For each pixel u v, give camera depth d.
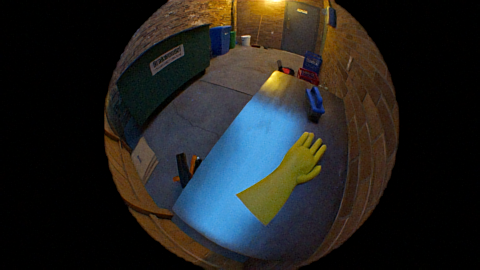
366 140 0.230
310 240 0.156
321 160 0.320
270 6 2.088
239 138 0.366
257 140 0.364
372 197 0.077
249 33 3.243
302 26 2.275
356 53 0.322
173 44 1.024
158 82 1.148
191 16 1.500
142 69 0.767
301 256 0.110
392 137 0.072
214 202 0.245
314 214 0.216
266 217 0.217
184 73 1.543
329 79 0.979
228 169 0.305
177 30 1.497
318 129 0.396
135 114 0.925
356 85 0.367
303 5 1.561
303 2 1.433
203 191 0.260
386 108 0.119
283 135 0.377
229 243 0.170
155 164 0.934
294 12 1.971
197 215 0.213
